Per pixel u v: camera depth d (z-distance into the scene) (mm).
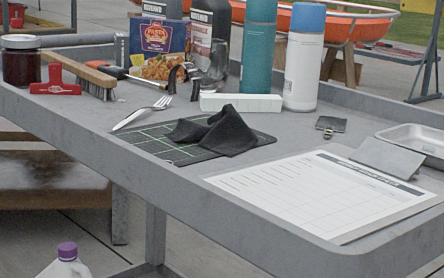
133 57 1289
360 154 864
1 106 1019
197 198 654
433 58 4583
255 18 1147
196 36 1282
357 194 743
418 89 5098
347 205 709
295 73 1092
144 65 1288
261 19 1145
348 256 523
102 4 9747
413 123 1050
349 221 668
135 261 2093
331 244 536
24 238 2197
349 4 3449
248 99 1081
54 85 1112
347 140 966
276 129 998
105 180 2354
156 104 1082
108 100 1104
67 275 1263
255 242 596
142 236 2271
